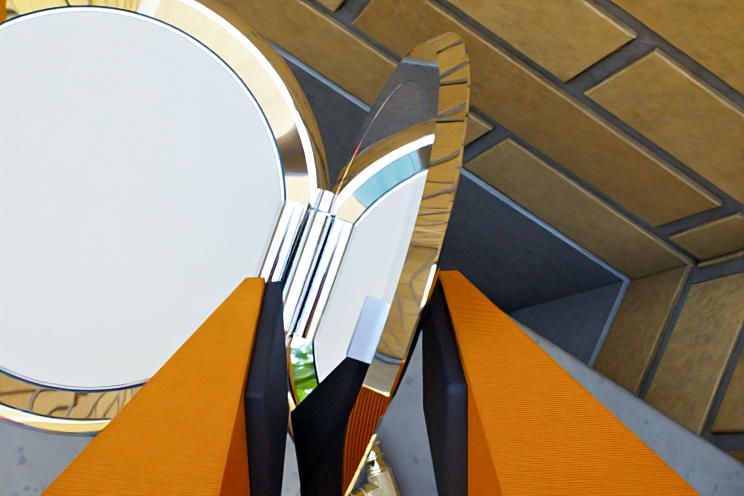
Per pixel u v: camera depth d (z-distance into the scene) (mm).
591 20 499
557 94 566
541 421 89
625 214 655
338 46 631
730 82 492
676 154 566
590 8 491
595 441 85
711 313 611
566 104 571
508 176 678
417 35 580
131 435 88
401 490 407
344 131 727
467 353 103
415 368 417
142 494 79
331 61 651
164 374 100
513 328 110
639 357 653
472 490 98
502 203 712
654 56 501
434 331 112
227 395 95
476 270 838
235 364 102
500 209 721
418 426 414
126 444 87
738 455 515
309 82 687
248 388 99
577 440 85
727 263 630
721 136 532
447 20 554
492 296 872
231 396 95
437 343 109
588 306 757
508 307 877
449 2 545
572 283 774
